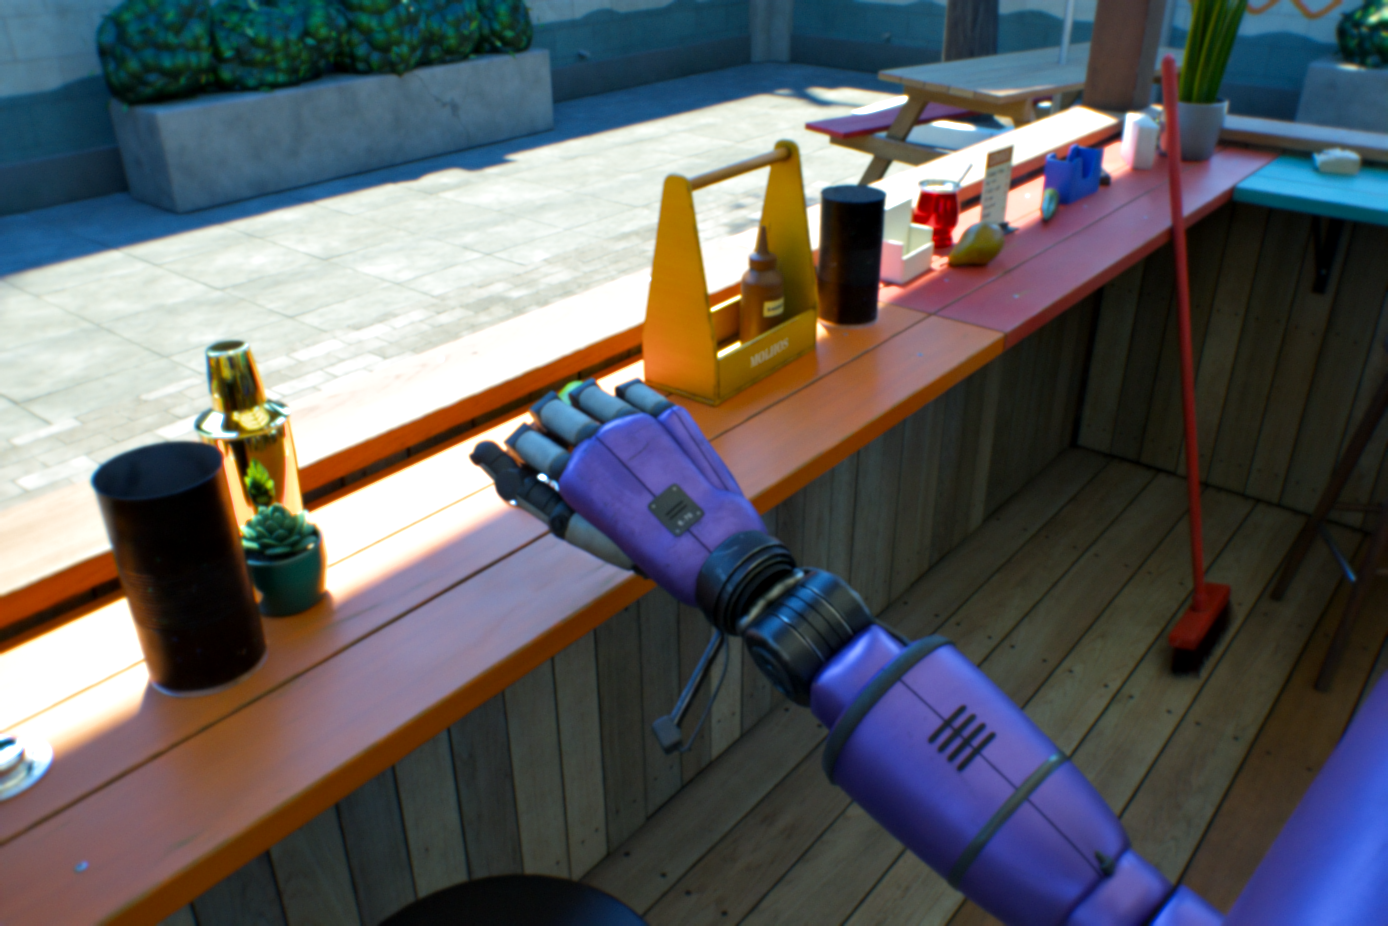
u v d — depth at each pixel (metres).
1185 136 2.729
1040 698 2.454
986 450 2.943
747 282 1.612
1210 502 3.207
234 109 5.705
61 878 0.811
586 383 1.073
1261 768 2.271
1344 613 2.417
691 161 6.721
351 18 6.142
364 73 6.331
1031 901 0.763
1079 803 0.780
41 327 4.311
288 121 5.955
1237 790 2.217
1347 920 0.106
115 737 0.940
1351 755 0.138
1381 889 0.109
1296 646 2.624
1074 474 3.345
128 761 0.916
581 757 1.889
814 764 2.270
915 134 7.140
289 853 1.436
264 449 1.098
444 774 1.626
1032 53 5.543
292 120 5.972
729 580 0.924
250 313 4.458
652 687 2.001
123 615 1.090
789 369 1.626
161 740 0.938
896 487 2.572
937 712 0.808
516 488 1.019
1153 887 0.759
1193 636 2.460
